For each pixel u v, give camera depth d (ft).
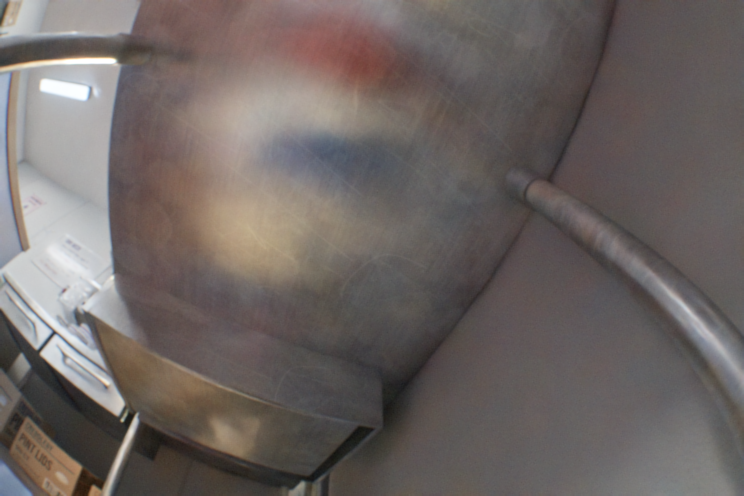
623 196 0.754
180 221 1.305
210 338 1.424
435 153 1.165
